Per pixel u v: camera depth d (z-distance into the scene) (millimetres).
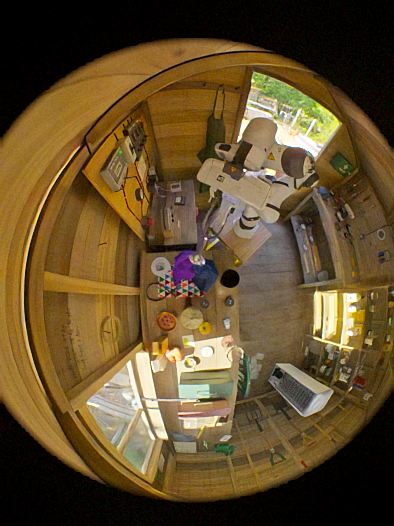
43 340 117
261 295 1566
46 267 176
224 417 557
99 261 399
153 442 358
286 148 189
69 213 237
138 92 89
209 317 715
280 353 1407
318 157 582
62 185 162
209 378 577
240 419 899
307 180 392
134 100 111
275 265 1636
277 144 208
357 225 681
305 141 756
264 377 1341
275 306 1536
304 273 1404
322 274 1290
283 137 2588
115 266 511
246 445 438
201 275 707
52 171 101
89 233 336
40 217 134
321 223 1355
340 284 1080
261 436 509
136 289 639
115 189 364
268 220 589
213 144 729
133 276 694
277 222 1761
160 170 1031
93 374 248
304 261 1434
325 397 425
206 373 633
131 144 352
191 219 887
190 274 743
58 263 215
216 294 738
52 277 172
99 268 398
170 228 763
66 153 113
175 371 652
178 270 740
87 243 330
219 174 285
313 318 1482
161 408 585
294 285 1583
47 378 84
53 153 55
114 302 481
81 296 295
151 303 729
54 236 197
